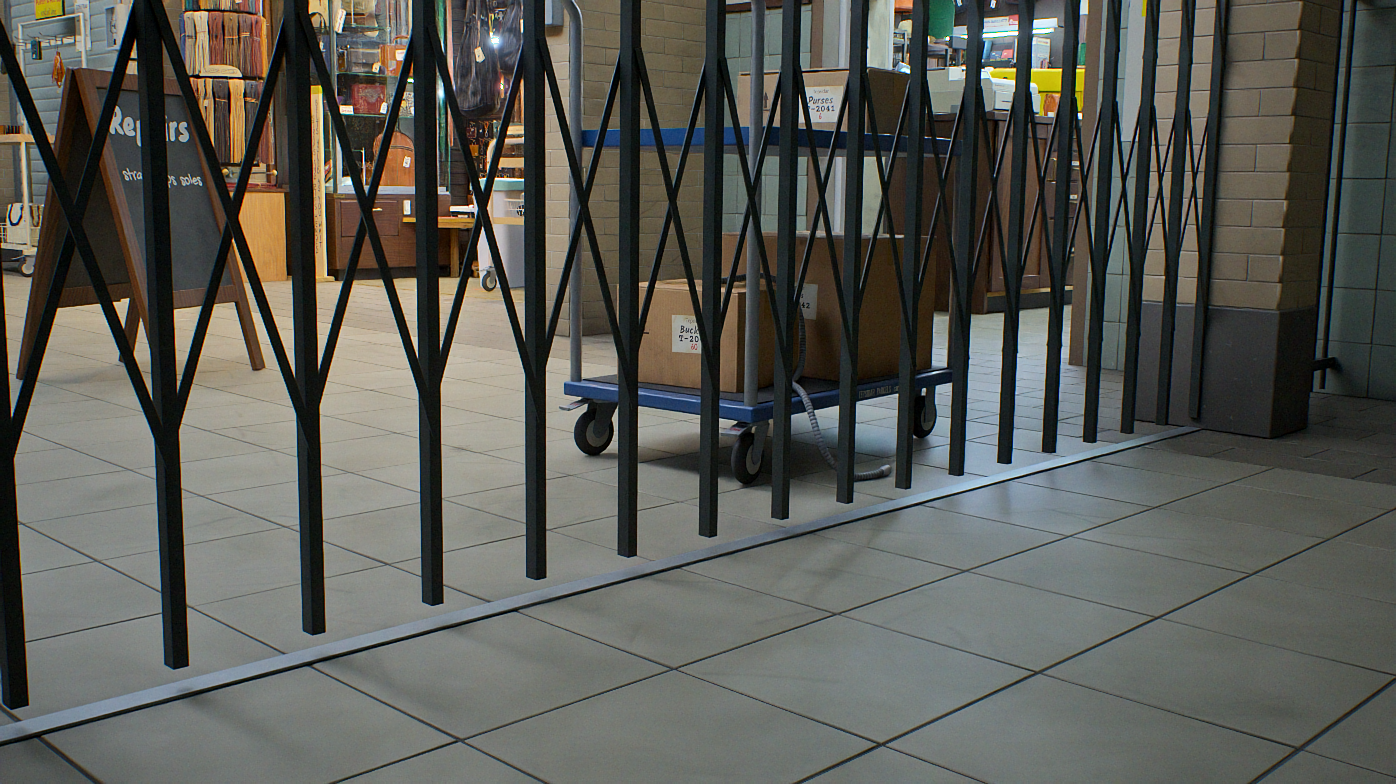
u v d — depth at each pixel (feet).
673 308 9.011
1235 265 10.494
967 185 8.173
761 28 8.024
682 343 8.999
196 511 7.661
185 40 24.380
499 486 8.408
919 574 6.616
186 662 4.929
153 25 4.586
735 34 17.656
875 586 6.404
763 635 5.680
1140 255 9.791
